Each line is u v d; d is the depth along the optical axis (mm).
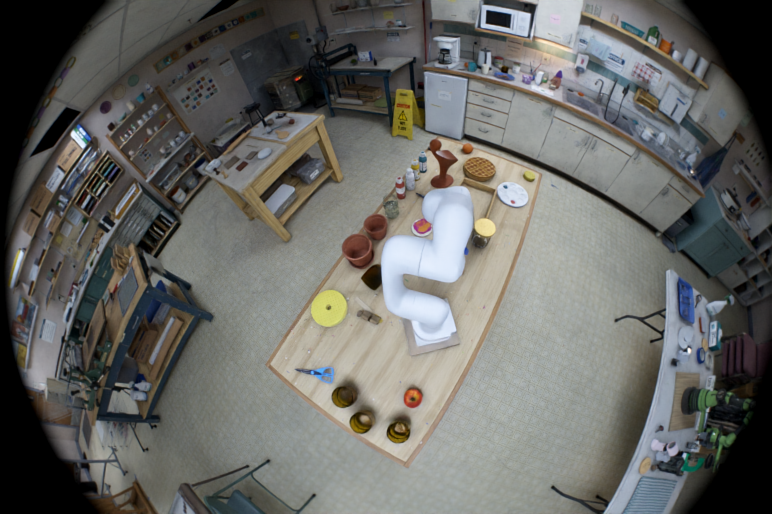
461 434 1301
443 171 1095
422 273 463
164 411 1418
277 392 1541
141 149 1760
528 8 1162
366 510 1066
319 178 2238
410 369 790
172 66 1591
